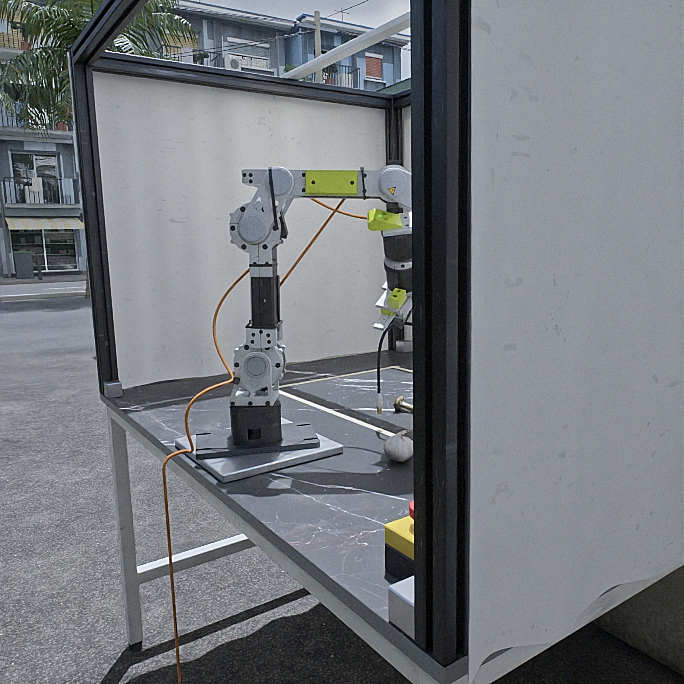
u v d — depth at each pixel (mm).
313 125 1826
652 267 592
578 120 488
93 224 1447
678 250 605
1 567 2073
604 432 576
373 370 1726
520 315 496
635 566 634
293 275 1840
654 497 630
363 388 1515
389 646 596
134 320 1588
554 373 510
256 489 901
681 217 601
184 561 1677
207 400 1435
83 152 1416
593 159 502
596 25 486
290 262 1830
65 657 1605
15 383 4989
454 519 499
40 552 2170
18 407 4212
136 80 1520
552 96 479
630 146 547
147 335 1617
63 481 2835
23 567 2069
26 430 3663
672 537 657
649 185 577
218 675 1523
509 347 495
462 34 453
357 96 1836
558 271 499
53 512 2500
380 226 972
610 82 509
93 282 1463
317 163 1850
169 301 1638
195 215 1640
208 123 1639
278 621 1736
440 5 435
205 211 1657
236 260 1725
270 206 1042
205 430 1199
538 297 499
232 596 1866
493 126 440
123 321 1570
